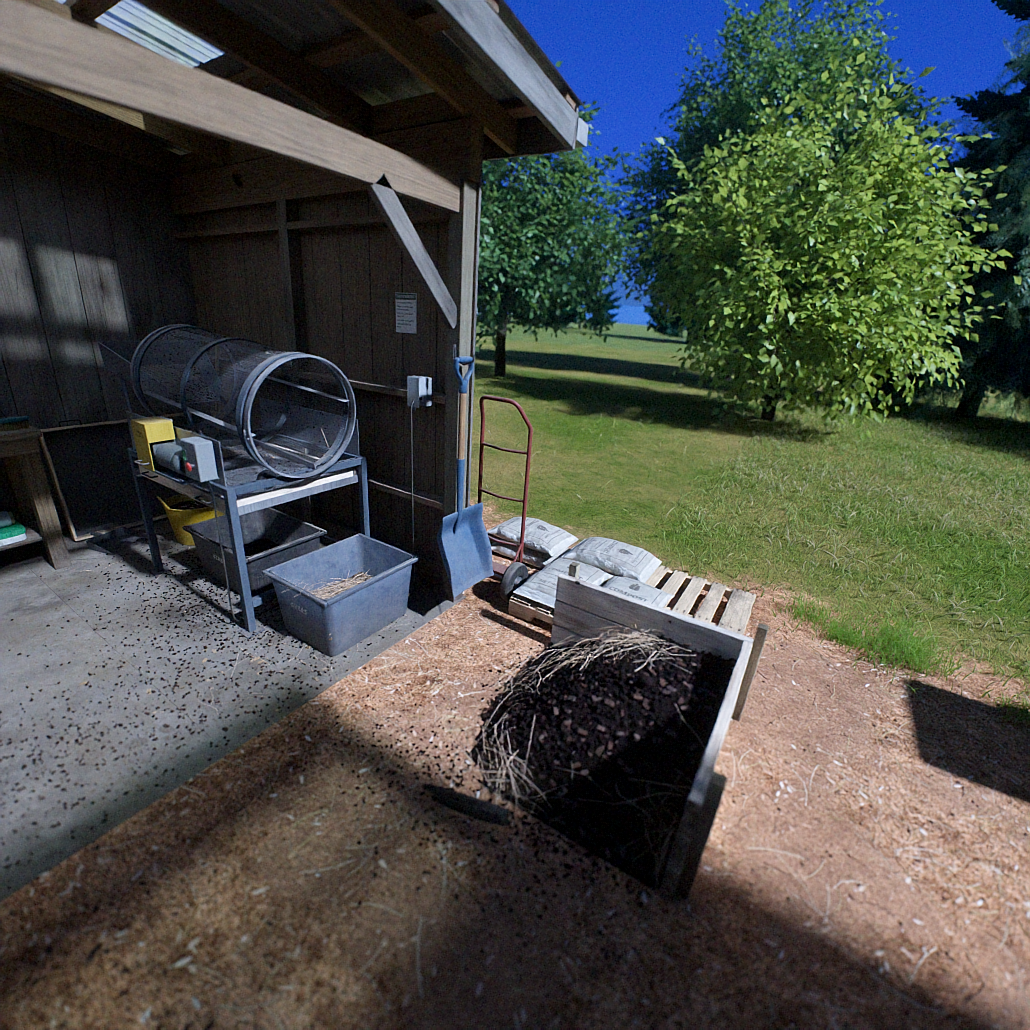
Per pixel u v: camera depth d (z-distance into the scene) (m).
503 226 12.597
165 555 3.244
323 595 2.577
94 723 1.908
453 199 2.165
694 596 2.999
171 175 3.385
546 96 1.992
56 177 2.880
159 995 1.152
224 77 2.341
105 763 1.743
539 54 1.914
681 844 1.369
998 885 1.537
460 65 2.033
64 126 2.778
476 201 2.251
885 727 2.208
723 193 8.175
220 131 1.343
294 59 2.015
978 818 1.775
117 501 3.540
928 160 7.835
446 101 2.149
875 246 7.473
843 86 7.976
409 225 1.998
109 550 3.244
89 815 1.561
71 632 2.423
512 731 1.964
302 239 2.925
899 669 2.626
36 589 2.749
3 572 2.885
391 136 2.308
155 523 3.695
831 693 2.411
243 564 2.408
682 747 1.717
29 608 2.576
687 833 1.347
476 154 2.150
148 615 2.612
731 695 1.715
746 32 14.846
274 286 3.183
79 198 3.000
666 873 1.430
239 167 2.943
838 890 1.511
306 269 2.978
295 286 2.986
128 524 3.584
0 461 3.008
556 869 1.533
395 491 2.967
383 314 2.745
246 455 2.653
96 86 1.097
